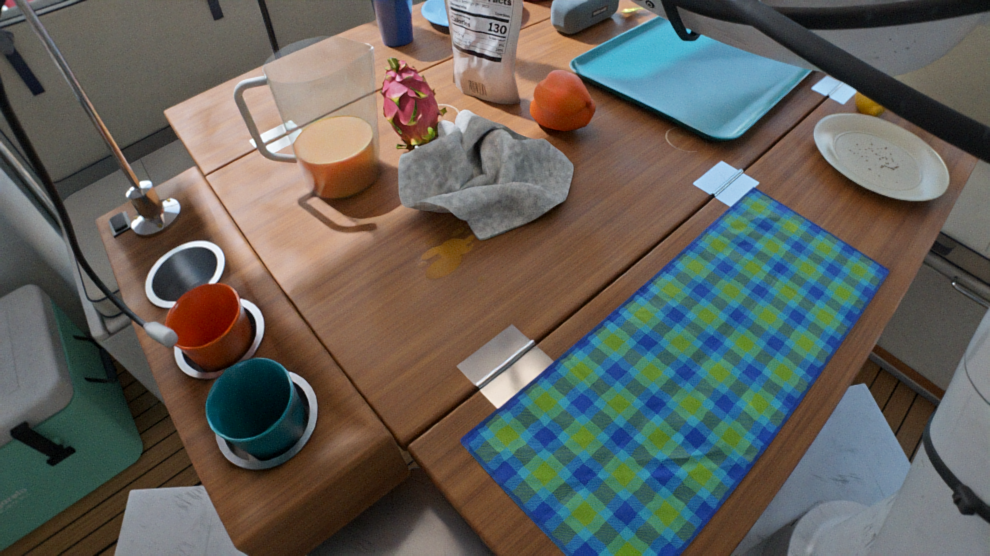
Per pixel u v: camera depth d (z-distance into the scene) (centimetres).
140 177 113.2
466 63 75.3
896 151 69.3
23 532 100.3
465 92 80.0
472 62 74.5
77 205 108.5
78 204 108.7
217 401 41.1
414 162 62.0
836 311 51.8
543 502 40.5
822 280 54.6
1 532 96.3
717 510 39.4
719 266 56.3
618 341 50.5
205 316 49.9
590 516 39.6
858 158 68.1
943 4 12.4
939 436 14.3
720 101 77.7
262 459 42.1
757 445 42.8
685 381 47.3
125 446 109.2
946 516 14.1
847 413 55.1
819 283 54.3
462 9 70.9
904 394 121.7
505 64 72.5
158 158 118.5
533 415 45.7
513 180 62.6
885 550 17.7
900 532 16.6
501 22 69.0
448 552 47.5
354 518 49.6
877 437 52.9
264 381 44.6
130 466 113.8
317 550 47.4
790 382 46.6
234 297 48.3
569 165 66.3
